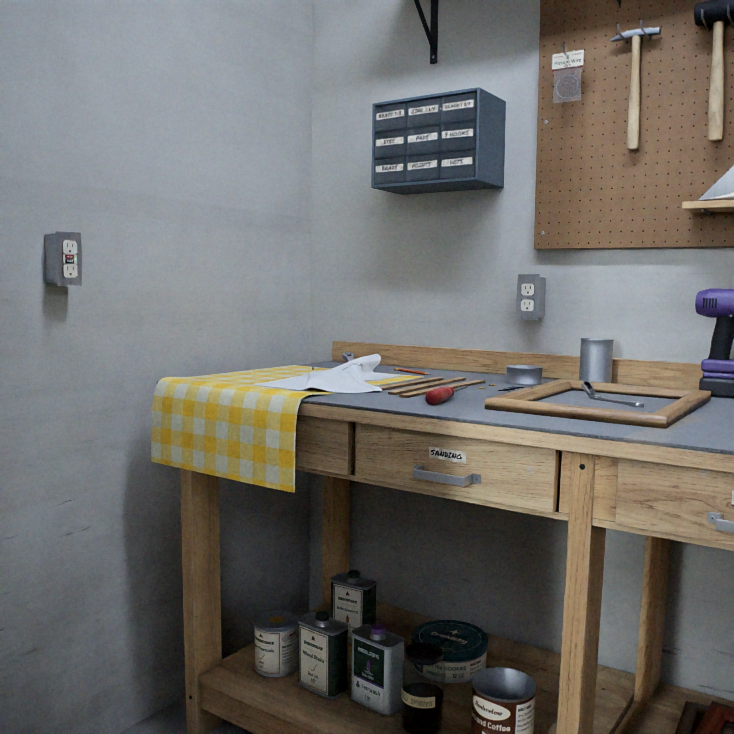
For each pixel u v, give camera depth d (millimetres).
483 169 1794
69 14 1540
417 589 2150
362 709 1619
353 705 1635
